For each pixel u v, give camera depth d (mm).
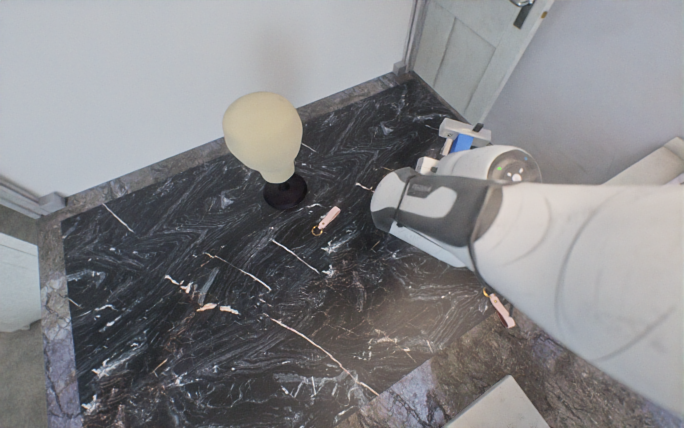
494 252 189
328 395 595
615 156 1194
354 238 766
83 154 755
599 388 604
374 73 1067
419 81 1078
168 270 721
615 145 1177
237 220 790
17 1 494
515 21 1095
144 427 567
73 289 697
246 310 675
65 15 537
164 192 833
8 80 568
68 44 571
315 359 626
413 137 941
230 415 577
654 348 106
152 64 674
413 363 624
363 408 585
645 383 117
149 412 579
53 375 611
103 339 644
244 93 857
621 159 1180
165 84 723
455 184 234
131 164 850
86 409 581
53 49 566
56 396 592
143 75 682
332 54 907
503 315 656
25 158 692
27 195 751
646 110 1042
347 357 629
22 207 748
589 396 597
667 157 1012
